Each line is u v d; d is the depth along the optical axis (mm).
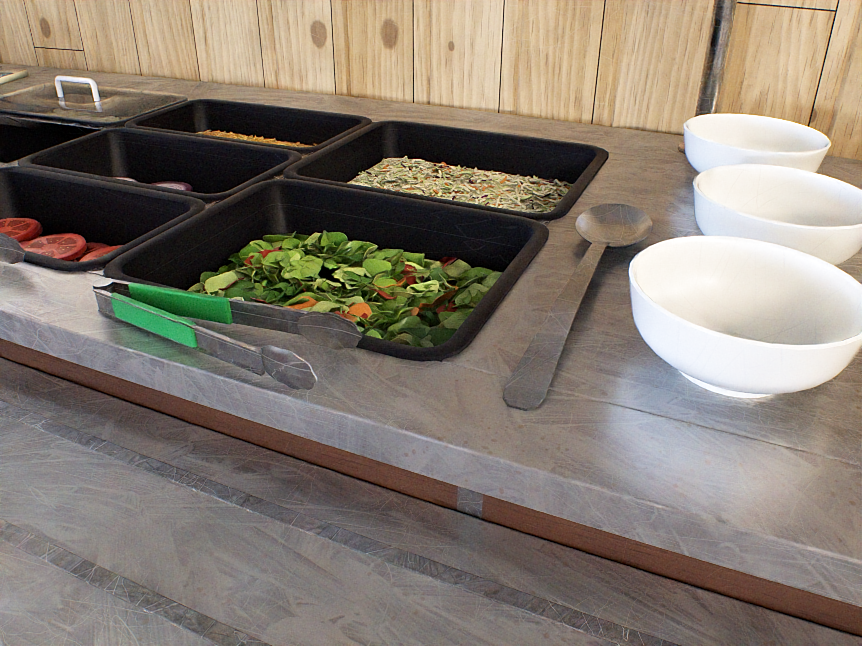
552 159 903
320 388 449
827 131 892
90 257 707
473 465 403
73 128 989
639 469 385
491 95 1052
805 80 872
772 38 866
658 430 414
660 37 920
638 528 375
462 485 414
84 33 1316
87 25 1306
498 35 1006
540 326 488
